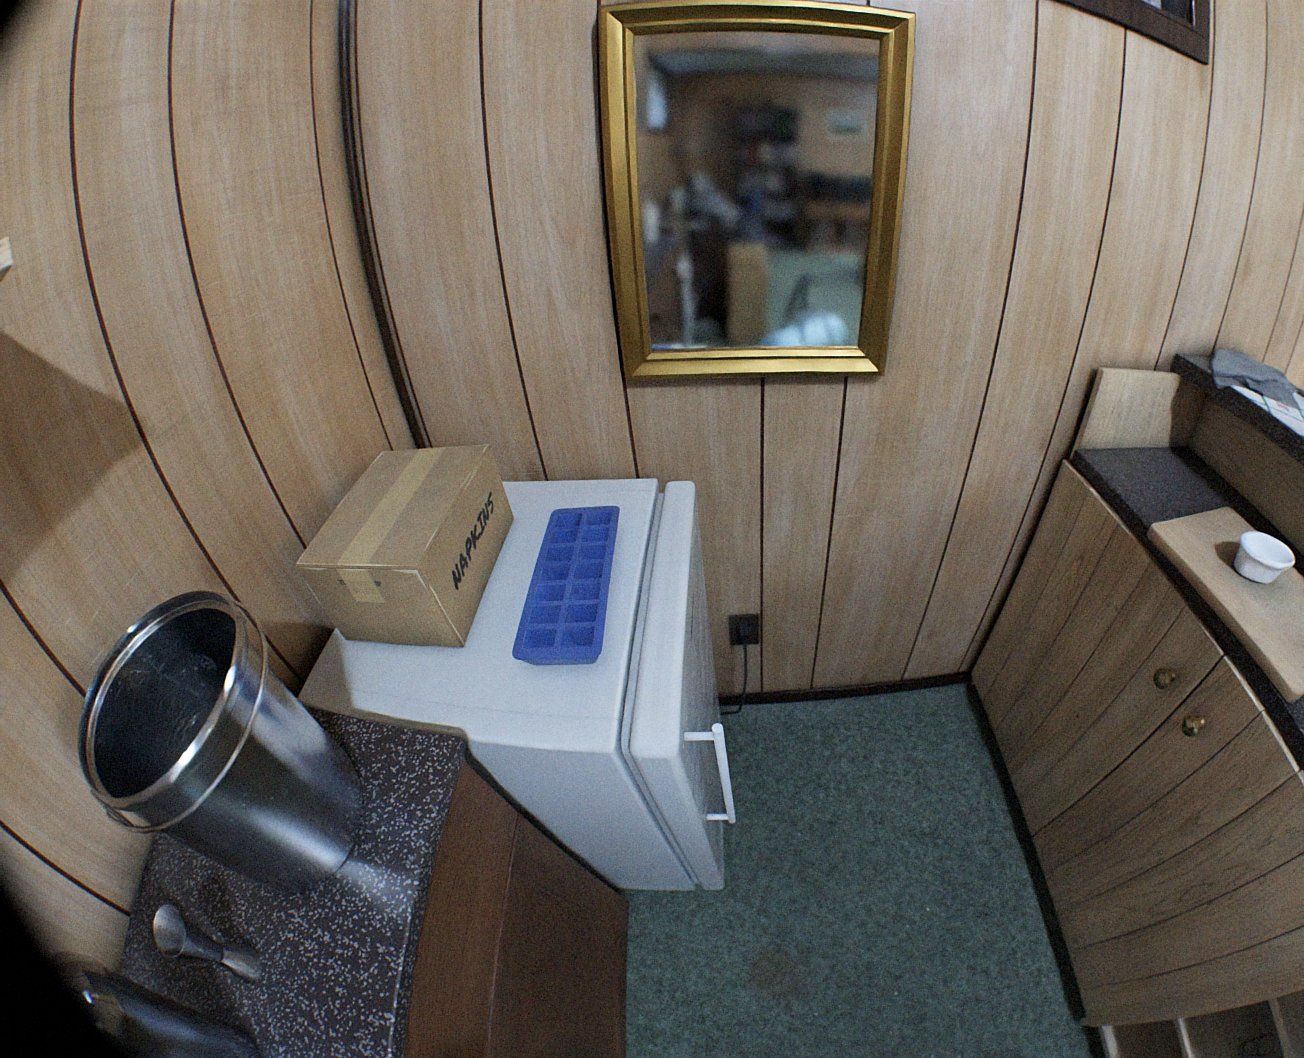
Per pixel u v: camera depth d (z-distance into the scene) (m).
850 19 0.500
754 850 0.982
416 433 0.796
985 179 0.658
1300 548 0.606
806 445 0.893
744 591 1.086
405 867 0.241
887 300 0.726
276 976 0.118
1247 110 0.550
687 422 0.851
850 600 1.130
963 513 1.013
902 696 1.358
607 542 0.646
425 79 0.500
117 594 0.202
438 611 0.478
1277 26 0.430
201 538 0.329
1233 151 0.601
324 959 0.152
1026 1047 0.502
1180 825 0.495
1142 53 0.524
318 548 0.448
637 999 0.652
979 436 0.911
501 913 0.352
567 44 0.513
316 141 0.452
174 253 0.264
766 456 0.900
